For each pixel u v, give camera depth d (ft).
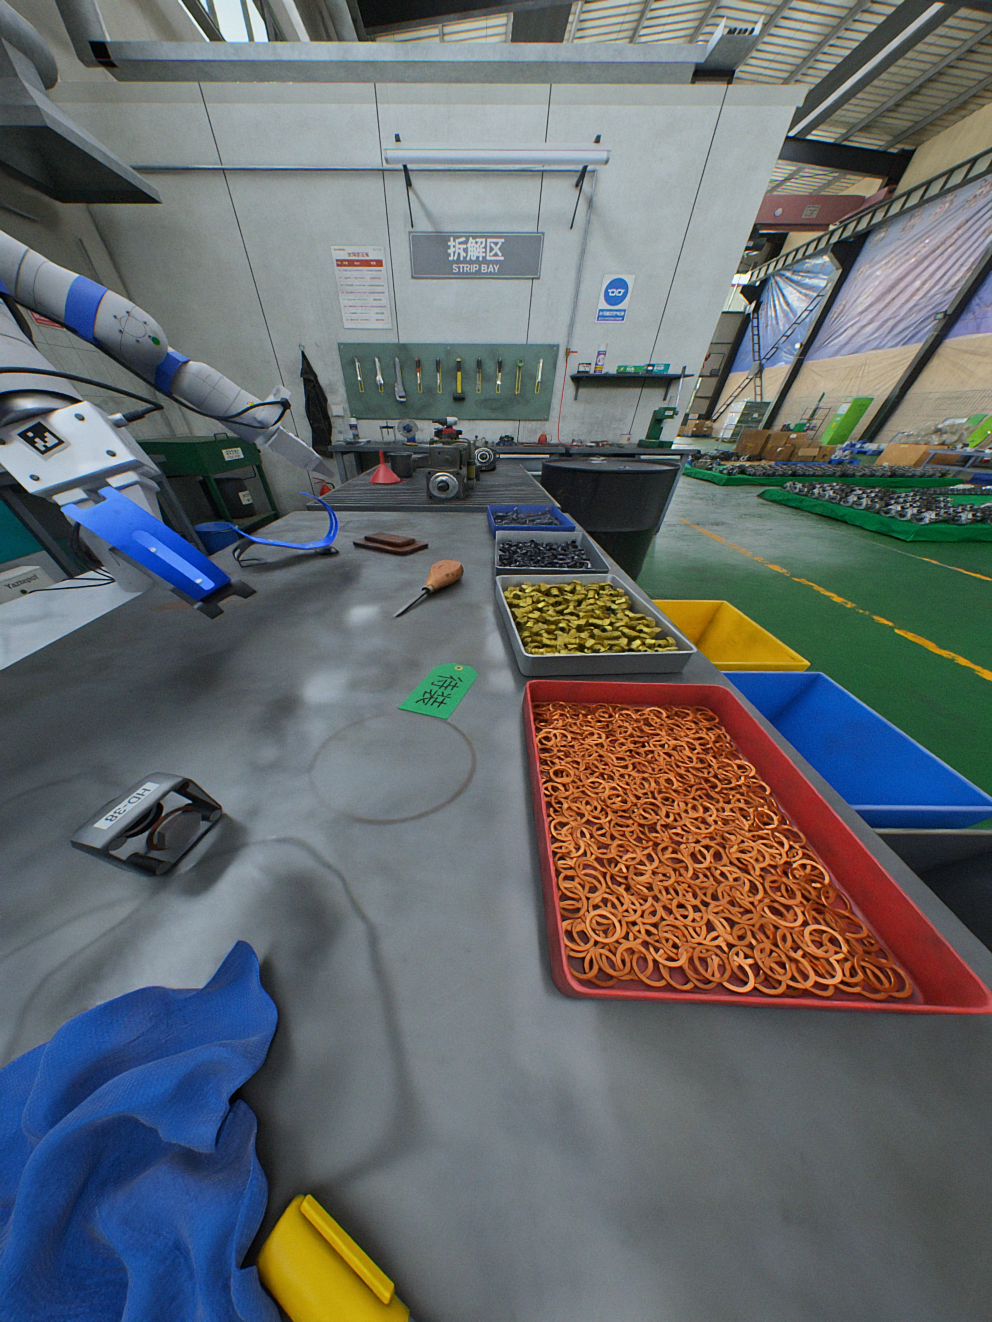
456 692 1.175
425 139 7.765
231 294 9.444
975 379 33.498
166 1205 0.386
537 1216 0.409
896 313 39.629
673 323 9.765
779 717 3.184
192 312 9.690
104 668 1.278
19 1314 0.322
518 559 2.104
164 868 0.704
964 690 5.147
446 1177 0.430
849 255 43.746
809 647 6.080
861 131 37.337
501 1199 0.418
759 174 8.048
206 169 7.994
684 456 10.151
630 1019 0.543
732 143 7.769
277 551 2.366
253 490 12.923
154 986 0.528
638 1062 0.507
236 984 0.570
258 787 0.876
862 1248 0.395
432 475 3.602
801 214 40.872
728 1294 0.374
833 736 2.712
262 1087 0.486
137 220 8.584
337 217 8.527
